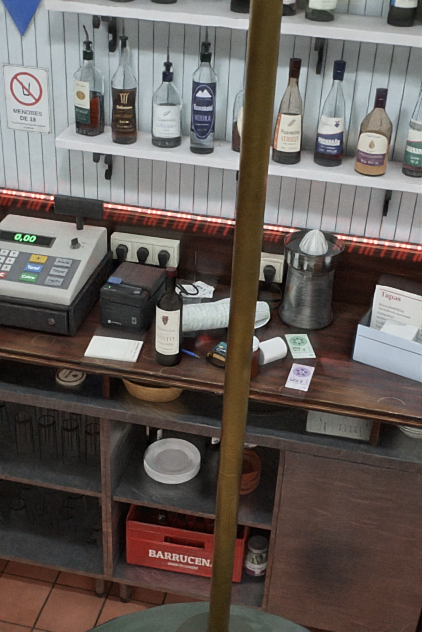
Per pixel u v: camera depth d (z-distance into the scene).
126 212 2.786
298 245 2.613
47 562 2.965
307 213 2.688
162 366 2.441
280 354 2.465
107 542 2.845
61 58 2.595
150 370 2.421
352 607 2.725
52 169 2.795
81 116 2.562
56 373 2.635
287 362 2.488
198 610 0.541
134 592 3.063
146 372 2.415
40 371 2.655
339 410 2.341
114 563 2.922
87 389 2.588
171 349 2.408
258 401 2.380
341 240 2.594
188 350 2.517
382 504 2.482
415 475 2.403
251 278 0.302
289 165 2.467
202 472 2.871
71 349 2.492
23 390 2.569
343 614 2.750
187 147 2.551
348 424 2.504
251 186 0.283
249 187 0.283
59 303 2.513
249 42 0.261
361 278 2.737
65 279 2.545
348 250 2.697
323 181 2.619
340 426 2.494
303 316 2.620
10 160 2.811
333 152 2.447
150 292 2.549
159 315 2.361
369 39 2.196
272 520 2.634
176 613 0.536
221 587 0.385
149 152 2.518
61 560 2.976
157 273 2.616
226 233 2.757
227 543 0.371
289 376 2.428
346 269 2.732
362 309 2.767
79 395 2.561
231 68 2.502
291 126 2.413
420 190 2.403
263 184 0.284
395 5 2.221
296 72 2.355
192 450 2.893
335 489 2.491
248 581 2.937
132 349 2.493
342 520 2.546
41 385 2.594
